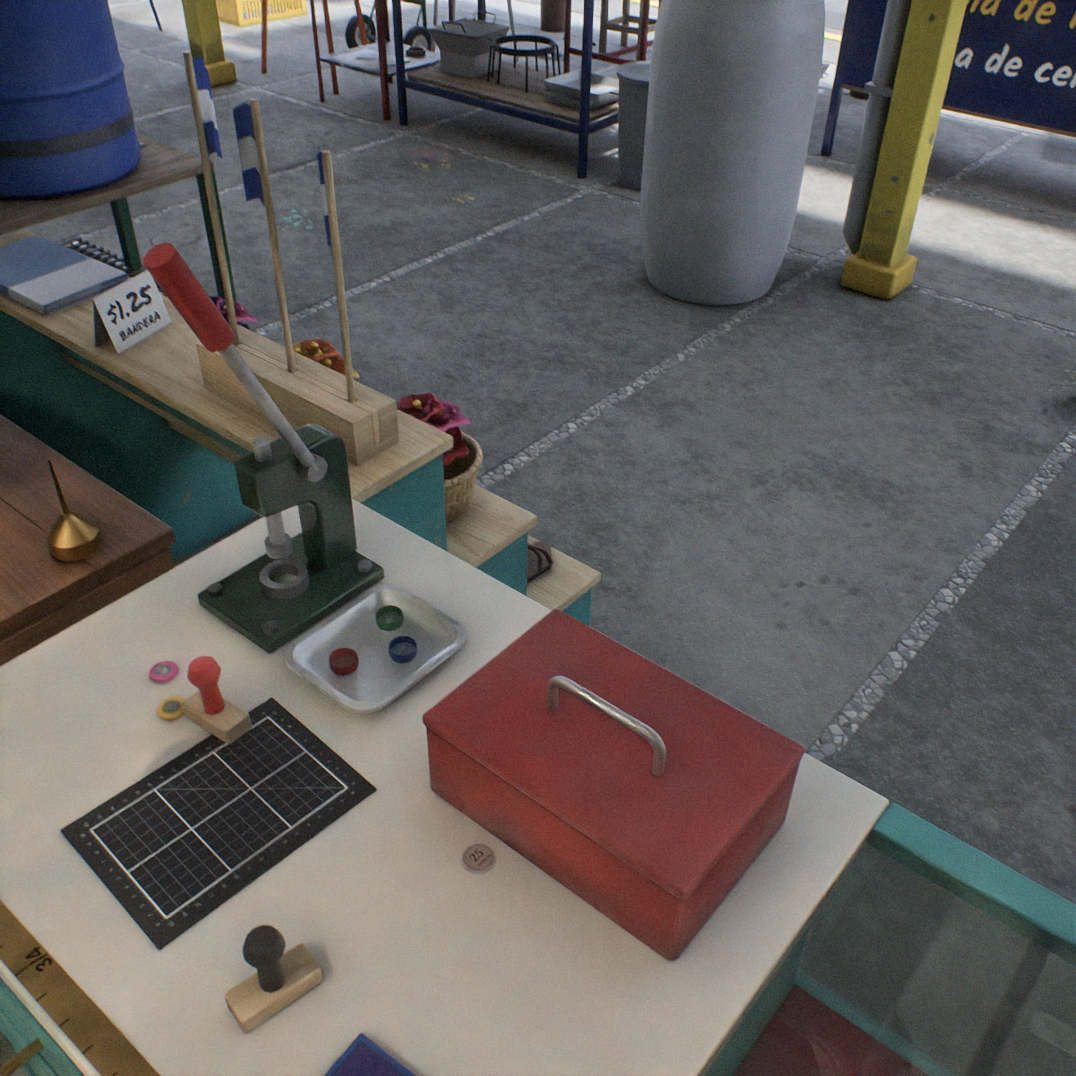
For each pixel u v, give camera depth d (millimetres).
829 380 3038
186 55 1170
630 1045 641
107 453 2090
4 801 774
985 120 5055
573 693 716
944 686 2082
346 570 967
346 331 1216
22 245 1717
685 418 2859
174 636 915
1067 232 3957
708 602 2266
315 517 930
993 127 4970
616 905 691
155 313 1527
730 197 3147
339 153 4519
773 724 1995
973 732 1988
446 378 3007
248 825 759
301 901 714
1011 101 4024
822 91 5408
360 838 754
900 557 2400
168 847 743
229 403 1376
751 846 717
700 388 2988
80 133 1997
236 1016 637
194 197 4077
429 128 4804
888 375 3068
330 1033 643
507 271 3590
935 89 3105
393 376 3010
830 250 3783
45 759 806
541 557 1782
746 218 3192
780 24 2882
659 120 3145
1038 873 1747
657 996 665
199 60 1243
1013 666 2129
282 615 918
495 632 926
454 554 1488
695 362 3108
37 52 1886
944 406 2934
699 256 3282
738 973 679
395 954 685
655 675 773
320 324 3256
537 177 4323
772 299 3461
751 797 687
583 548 2405
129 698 857
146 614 936
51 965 673
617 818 672
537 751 715
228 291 1335
